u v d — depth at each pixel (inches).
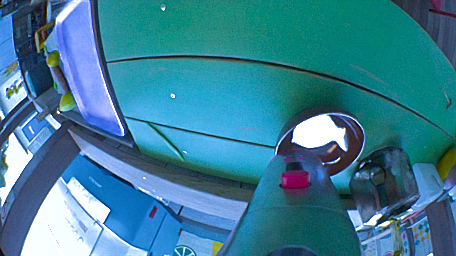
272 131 8.32
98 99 12.36
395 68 3.98
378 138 6.59
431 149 4.88
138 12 5.33
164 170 12.58
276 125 8.01
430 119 3.96
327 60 5.23
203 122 9.08
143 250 61.25
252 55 6.01
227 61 6.45
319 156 7.83
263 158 9.90
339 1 3.46
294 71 6.00
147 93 8.65
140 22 5.70
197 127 9.47
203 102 8.16
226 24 5.36
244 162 10.61
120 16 5.47
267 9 4.62
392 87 4.58
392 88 4.61
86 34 7.41
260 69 6.33
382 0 2.42
